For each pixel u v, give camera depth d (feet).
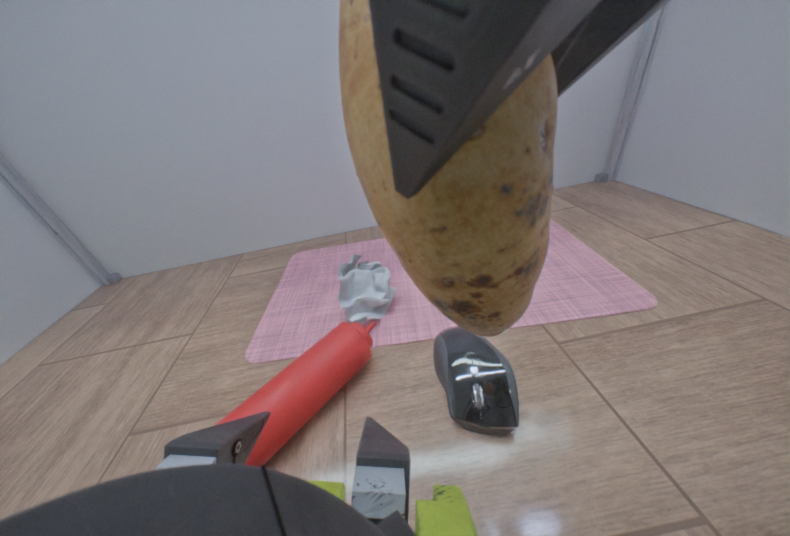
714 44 1.369
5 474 0.931
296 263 1.803
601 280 1.217
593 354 0.940
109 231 1.871
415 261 0.209
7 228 1.567
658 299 1.086
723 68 1.355
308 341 1.204
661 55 1.604
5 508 0.841
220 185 1.799
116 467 0.889
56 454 0.962
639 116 1.797
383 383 0.980
